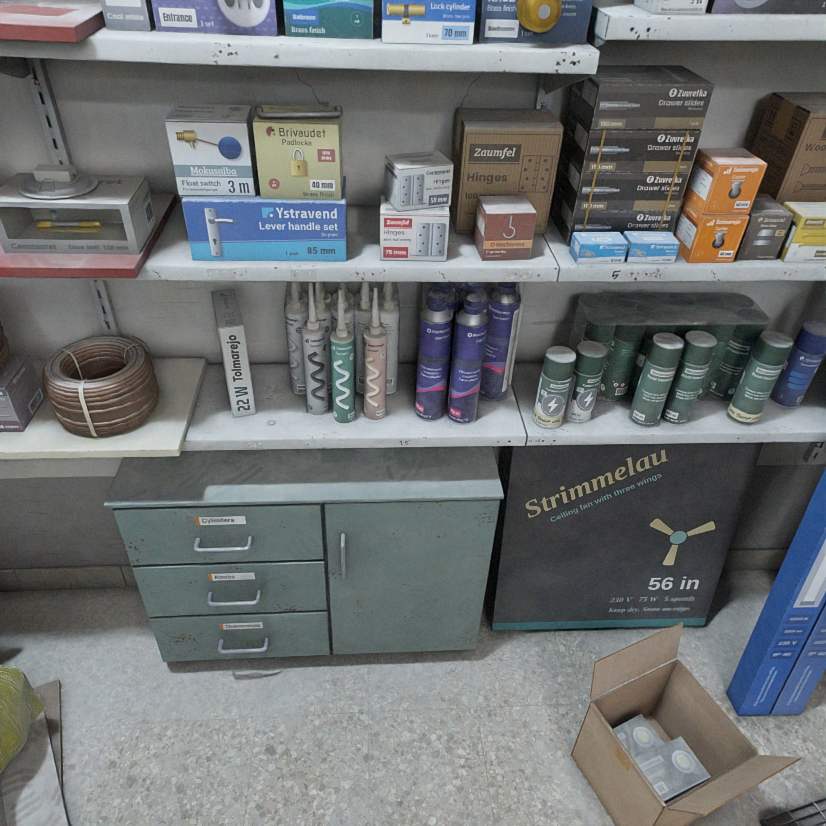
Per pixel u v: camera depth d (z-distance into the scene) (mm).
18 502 1910
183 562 1623
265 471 1584
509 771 1754
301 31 1015
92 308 1550
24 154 1337
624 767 1560
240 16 999
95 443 1374
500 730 1835
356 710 1864
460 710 1874
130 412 1380
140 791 1691
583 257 1226
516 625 2045
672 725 1804
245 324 1599
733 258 1250
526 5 976
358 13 1005
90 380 1326
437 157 1175
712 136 1395
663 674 1731
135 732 1802
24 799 1640
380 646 1894
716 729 1648
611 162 1197
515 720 1858
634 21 987
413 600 1773
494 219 1185
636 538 1907
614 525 1879
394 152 1373
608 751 1608
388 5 981
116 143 1333
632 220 1267
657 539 1914
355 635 1854
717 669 2002
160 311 1565
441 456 1645
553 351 1410
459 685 1930
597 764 1672
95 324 1576
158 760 1748
